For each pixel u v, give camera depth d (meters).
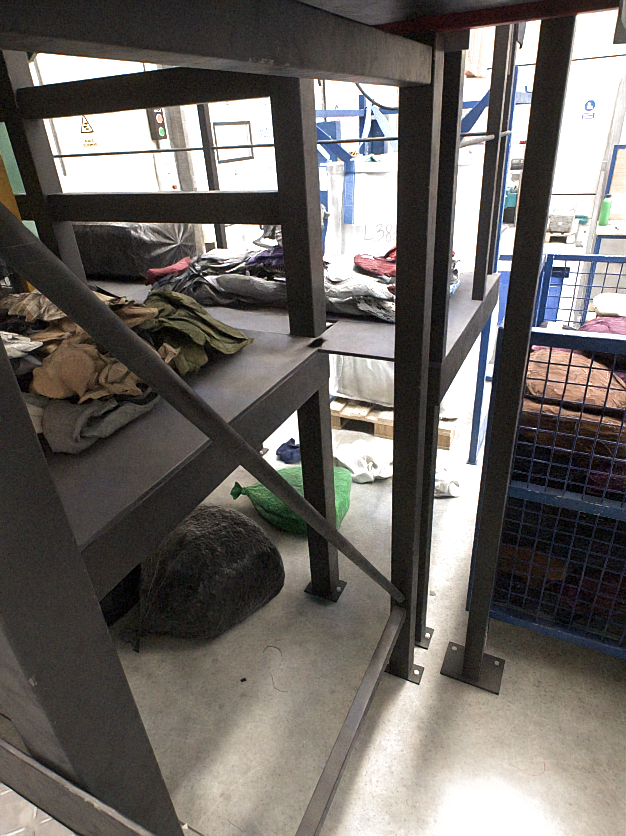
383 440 3.244
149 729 1.745
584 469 1.464
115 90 1.550
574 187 9.200
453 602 2.129
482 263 1.787
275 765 1.623
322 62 0.607
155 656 1.989
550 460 1.491
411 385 1.296
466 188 2.538
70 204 1.831
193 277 2.117
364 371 3.121
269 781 1.585
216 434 0.574
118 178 4.583
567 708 1.725
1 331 1.264
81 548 0.852
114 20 0.351
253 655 1.968
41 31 0.309
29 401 1.194
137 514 0.959
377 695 1.802
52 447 1.050
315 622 2.083
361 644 1.983
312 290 1.558
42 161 1.825
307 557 2.400
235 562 1.990
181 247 2.417
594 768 1.564
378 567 2.321
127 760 0.488
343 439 3.282
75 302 0.382
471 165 2.495
